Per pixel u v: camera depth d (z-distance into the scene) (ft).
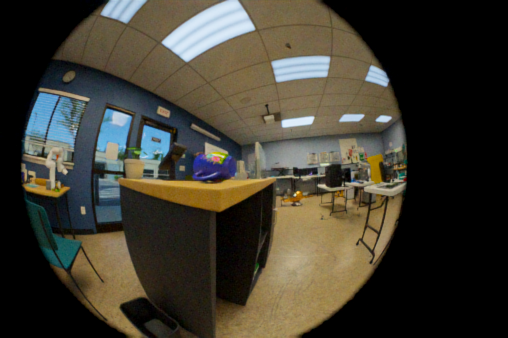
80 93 2.497
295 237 4.065
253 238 1.528
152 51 3.467
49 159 1.093
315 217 5.597
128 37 2.099
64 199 1.987
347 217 3.546
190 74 5.576
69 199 2.256
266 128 13.211
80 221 2.509
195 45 3.594
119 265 1.971
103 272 1.263
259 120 11.341
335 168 5.116
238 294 1.374
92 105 3.355
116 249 2.752
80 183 2.960
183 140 9.231
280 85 5.948
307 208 7.908
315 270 1.561
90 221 3.013
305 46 2.464
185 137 9.442
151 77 5.284
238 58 4.400
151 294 0.944
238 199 0.622
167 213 0.665
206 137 12.001
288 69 4.426
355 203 4.644
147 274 0.905
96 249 2.091
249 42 3.305
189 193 0.550
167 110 7.741
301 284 1.313
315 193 12.932
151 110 6.740
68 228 1.724
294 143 15.806
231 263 1.634
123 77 4.537
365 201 3.466
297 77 4.802
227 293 1.503
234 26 2.514
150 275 0.852
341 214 4.330
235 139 17.778
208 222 0.491
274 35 2.564
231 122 12.130
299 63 3.710
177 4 1.219
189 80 6.079
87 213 2.990
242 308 1.127
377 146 5.355
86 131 3.284
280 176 15.378
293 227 5.186
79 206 2.686
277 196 16.040
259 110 9.444
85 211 2.919
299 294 0.991
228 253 1.705
